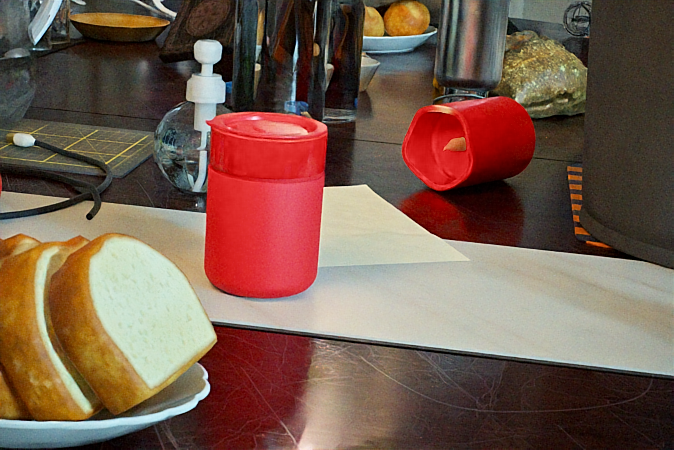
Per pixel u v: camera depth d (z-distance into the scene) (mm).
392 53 1855
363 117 1353
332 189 1035
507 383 663
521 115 1082
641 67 866
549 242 932
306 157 733
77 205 927
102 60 1592
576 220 994
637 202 891
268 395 625
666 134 860
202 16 1591
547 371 684
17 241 568
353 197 1015
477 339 718
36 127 1172
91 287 519
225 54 1543
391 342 709
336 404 621
